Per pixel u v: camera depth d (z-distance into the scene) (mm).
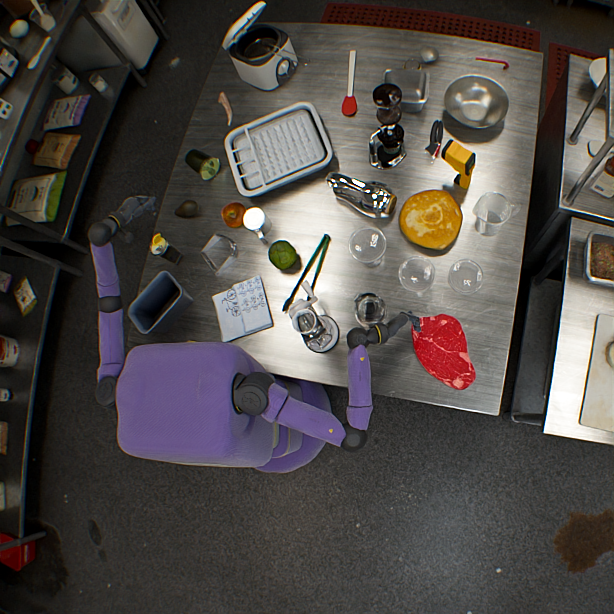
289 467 2212
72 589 2356
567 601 2303
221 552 2355
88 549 2368
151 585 2351
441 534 2339
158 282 1433
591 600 2300
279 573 2343
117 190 2483
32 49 1615
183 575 2351
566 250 1514
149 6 2200
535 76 1575
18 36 1591
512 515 2336
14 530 2123
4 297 2199
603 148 1127
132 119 2512
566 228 1664
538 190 1903
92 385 2419
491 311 1529
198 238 1564
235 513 2365
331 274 1546
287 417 1285
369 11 2505
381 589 2329
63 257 2469
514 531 2332
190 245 1564
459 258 1540
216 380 1235
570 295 1486
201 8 2556
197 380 1240
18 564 2232
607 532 2318
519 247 1538
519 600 2310
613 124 1035
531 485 2343
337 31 1604
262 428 1477
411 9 2508
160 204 2469
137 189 2479
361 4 2519
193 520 2367
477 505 2343
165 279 1450
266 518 2360
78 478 2392
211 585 2345
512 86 1574
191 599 2343
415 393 1519
